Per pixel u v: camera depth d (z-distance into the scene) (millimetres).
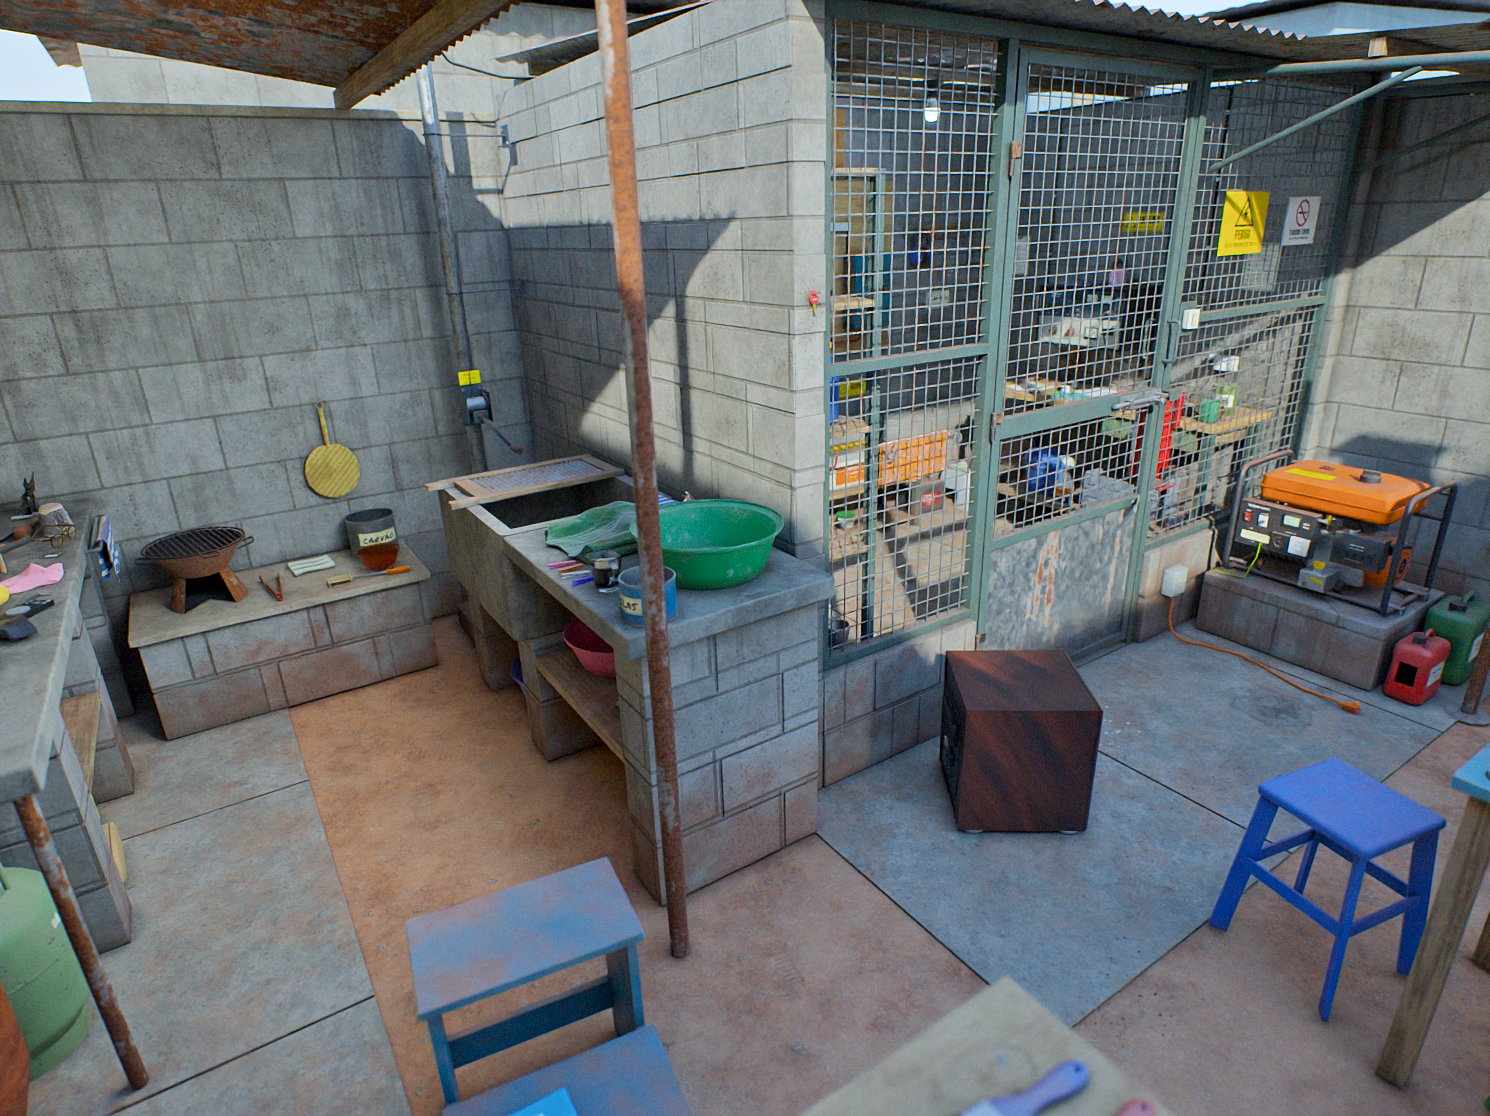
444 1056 1494
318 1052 1871
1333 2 6319
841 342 4650
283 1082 1805
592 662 2563
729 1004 1968
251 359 3285
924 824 2521
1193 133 2830
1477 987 1930
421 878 2386
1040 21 2345
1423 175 3370
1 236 2789
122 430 3122
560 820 2605
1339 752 2776
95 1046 1897
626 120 1438
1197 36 2572
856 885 2310
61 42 6526
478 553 2841
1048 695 2384
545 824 2589
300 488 3511
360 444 3590
